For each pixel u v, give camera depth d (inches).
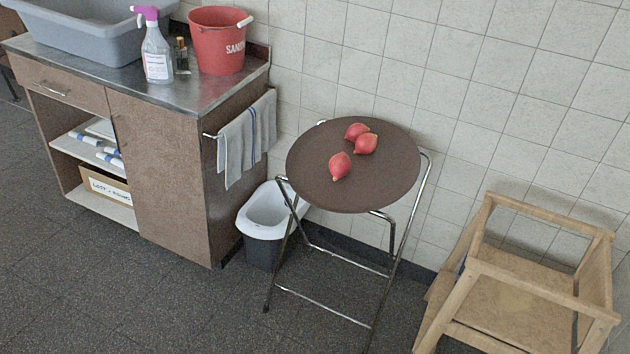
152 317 74.56
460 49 58.27
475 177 67.46
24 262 80.91
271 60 72.14
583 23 50.81
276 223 88.88
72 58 66.58
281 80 73.43
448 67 60.23
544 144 60.21
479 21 55.45
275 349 72.00
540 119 58.65
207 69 65.70
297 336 73.98
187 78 64.75
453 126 64.53
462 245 68.18
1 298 75.07
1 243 83.74
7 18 112.29
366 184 57.27
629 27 49.16
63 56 66.83
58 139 82.24
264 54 70.45
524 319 56.48
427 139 67.52
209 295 78.64
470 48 57.65
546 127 58.87
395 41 61.48
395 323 77.30
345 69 67.19
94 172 85.14
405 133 65.81
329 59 67.45
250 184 80.78
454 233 74.92
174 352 70.24
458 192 70.22
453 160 67.52
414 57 61.53
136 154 69.28
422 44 60.07
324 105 72.40
